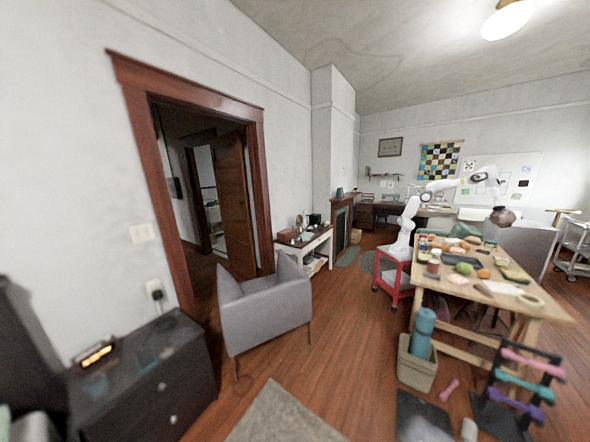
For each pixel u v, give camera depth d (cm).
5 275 74.6
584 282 234.5
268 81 182.1
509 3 144.8
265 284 172.7
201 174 426.1
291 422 112.7
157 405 91.4
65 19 79.8
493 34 154.5
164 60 110.5
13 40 70.6
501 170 332.0
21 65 72.6
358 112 418.6
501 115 317.0
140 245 111.8
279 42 185.6
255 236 254.8
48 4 75.9
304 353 155.8
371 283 248.6
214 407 121.7
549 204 312.5
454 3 148.6
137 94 100.8
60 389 85.5
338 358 150.6
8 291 76.3
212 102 136.0
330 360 149.3
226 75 144.6
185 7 116.2
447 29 176.4
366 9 151.2
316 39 183.3
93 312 98.2
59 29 78.8
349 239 367.7
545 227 199.2
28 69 74.0
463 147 354.8
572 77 270.2
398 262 181.8
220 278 146.4
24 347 75.7
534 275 207.6
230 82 148.2
